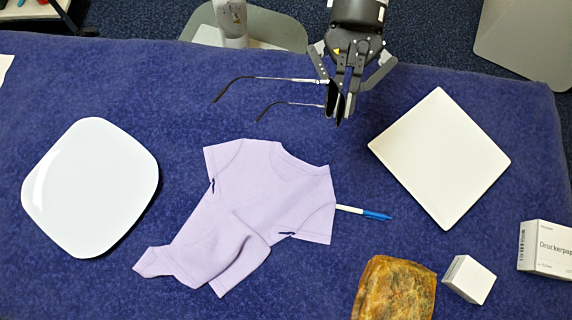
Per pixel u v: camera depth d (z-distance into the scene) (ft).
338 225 2.225
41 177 2.195
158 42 2.658
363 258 2.158
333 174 2.341
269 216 2.188
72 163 2.253
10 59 2.542
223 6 2.976
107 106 2.444
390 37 5.351
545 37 4.368
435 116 2.502
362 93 2.571
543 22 4.186
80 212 2.143
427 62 5.220
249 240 2.109
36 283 1.985
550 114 2.587
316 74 2.610
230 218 2.129
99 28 5.177
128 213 2.156
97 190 2.199
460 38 5.423
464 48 5.357
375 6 1.376
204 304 2.022
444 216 2.221
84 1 5.358
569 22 3.981
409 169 2.347
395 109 2.540
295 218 2.223
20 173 2.233
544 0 3.912
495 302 2.087
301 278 2.102
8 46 2.591
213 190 2.270
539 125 2.556
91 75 2.513
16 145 2.303
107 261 2.073
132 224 2.111
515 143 2.491
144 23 5.238
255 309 2.025
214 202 2.235
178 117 2.431
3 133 2.326
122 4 5.357
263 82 2.572
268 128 2.434
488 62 5.289
